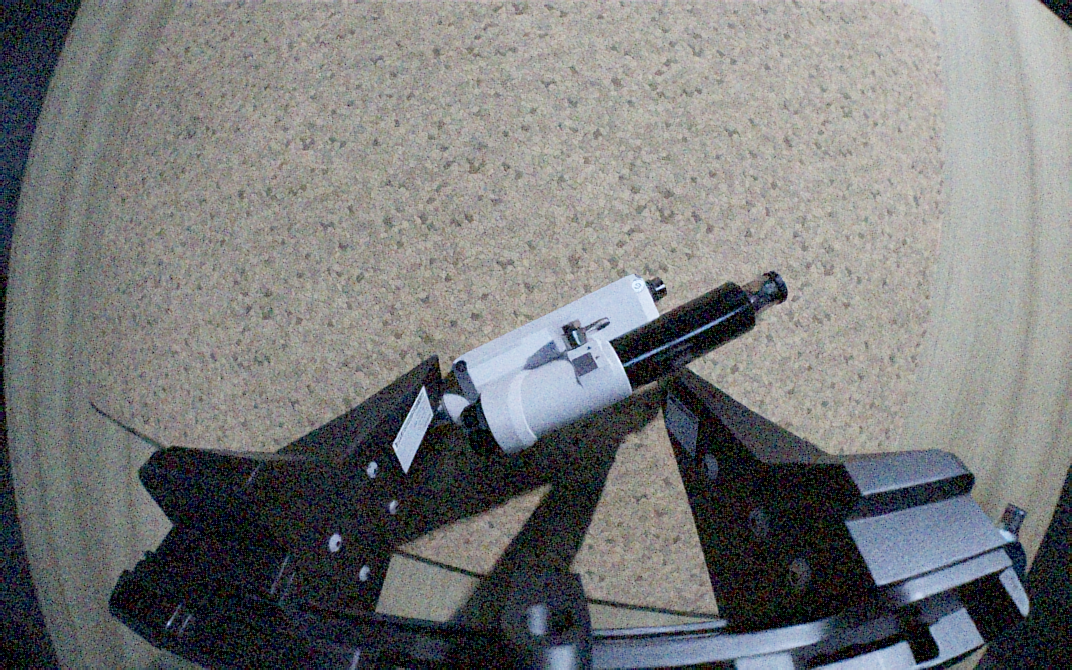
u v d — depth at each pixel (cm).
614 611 14.0
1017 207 11.5
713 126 12.5
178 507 5.6
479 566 14.0
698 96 12.5
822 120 12.1
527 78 12.9
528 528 13.8
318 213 13.7
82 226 15.0
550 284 13.3
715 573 8.3
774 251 12.6
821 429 12.8
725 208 12.7
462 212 13.3
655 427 13.3
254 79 13.6
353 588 7.8
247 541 5.8
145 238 14.4
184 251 14.3
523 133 13.0
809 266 12.5
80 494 16.2
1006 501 12.2
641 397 13.2
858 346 12.5
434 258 13.5
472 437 10.1
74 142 14.9
